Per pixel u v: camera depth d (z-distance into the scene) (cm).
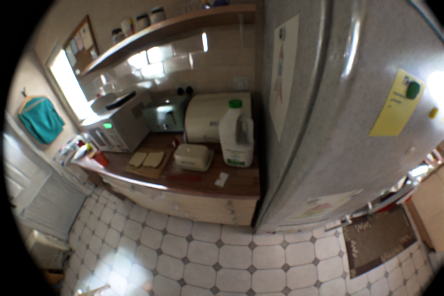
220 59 58.0
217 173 47.1
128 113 50.5
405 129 8.8
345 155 14.0
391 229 61.7
